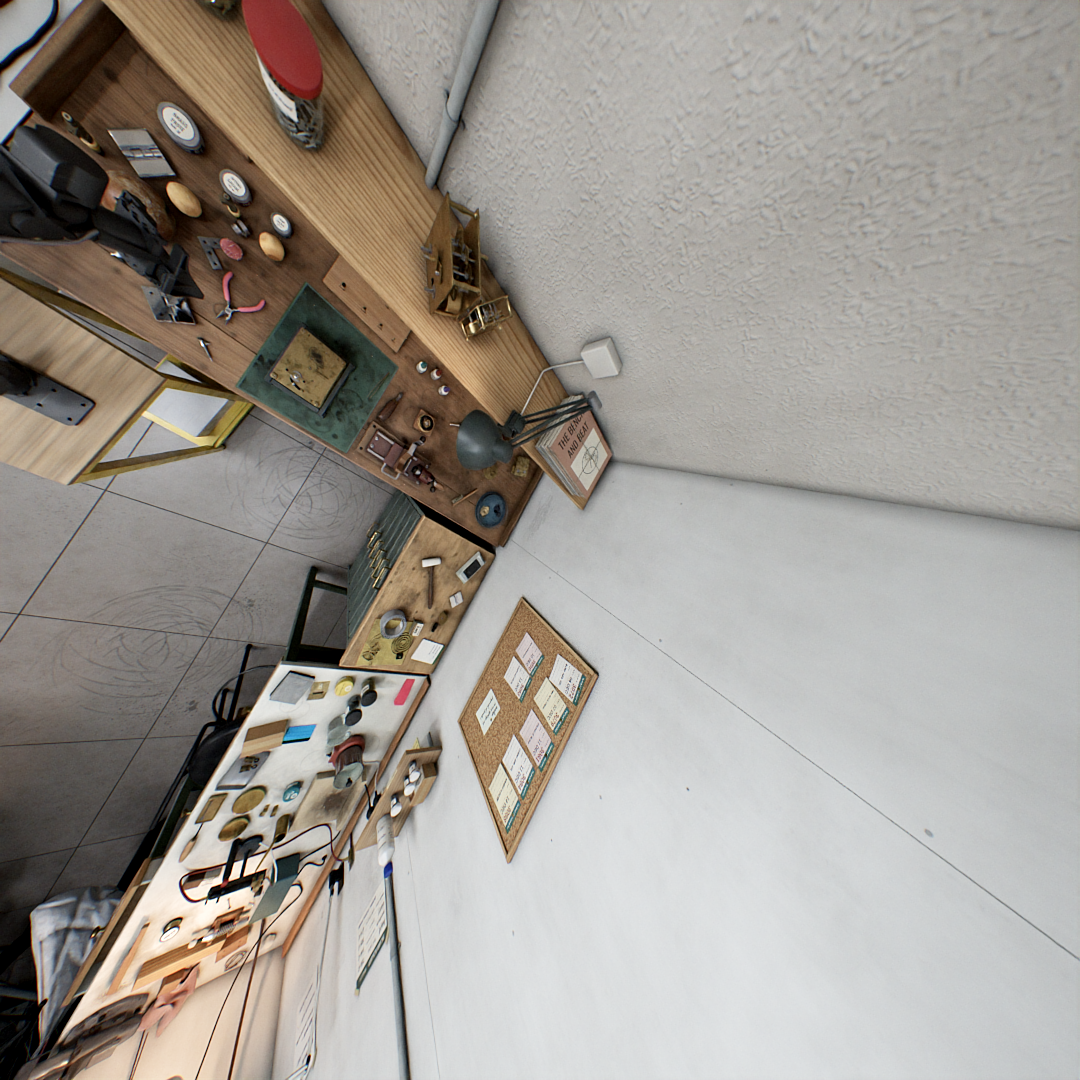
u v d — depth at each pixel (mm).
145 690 1351
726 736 566
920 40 205
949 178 242
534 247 528
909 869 386
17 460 546
